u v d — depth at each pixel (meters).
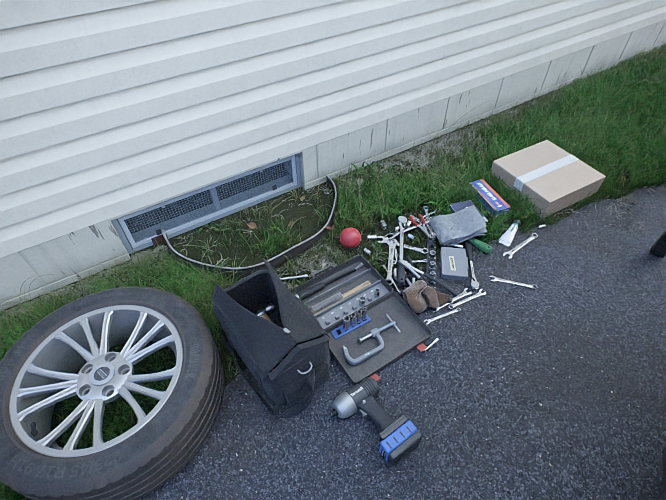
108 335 1.330
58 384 1.212
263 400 1.357
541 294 1.658
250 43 1.494
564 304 1.626
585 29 2.528
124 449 1.064
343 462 1.250
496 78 2.361
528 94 2.634
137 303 1.373
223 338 1.502
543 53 2.453
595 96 2.611
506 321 1.576
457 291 1.670
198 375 1.200
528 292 1.665
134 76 1.358
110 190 1.553
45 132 1.321
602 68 2.925
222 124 1.631
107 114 1.385
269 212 1.973
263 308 1.593
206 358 1.242
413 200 1.978
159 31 1.317
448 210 1.908
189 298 1.573
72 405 1.343
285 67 1.625
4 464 1.043
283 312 1.277
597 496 1.188
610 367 1.450
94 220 1.592
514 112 2.500
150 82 1.395
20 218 1.442
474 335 1.536
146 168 1.575
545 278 1.712
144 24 1.283
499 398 1.378
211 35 1.417
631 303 1.628
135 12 1.260
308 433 1.306
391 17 1.742
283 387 1.257
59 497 1.019
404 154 2.252
